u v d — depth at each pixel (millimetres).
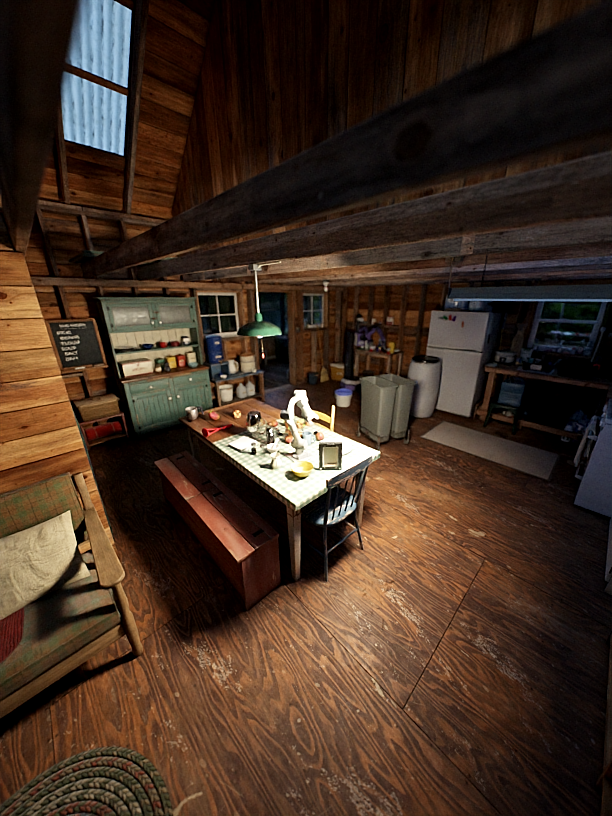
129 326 3783
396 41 1608
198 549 2287
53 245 3437
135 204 3756
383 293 6269
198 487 2309
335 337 7274
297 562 1978
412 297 5832
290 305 5979
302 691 1463
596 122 421
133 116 2864
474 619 1788
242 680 1506
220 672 1538
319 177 781
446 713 1385
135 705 1414
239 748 1279
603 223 1242
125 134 3083
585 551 2263
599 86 411
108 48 2511
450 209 1109
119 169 3328
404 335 6156
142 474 3256
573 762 1239
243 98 2543
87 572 1618
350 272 2932
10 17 254
